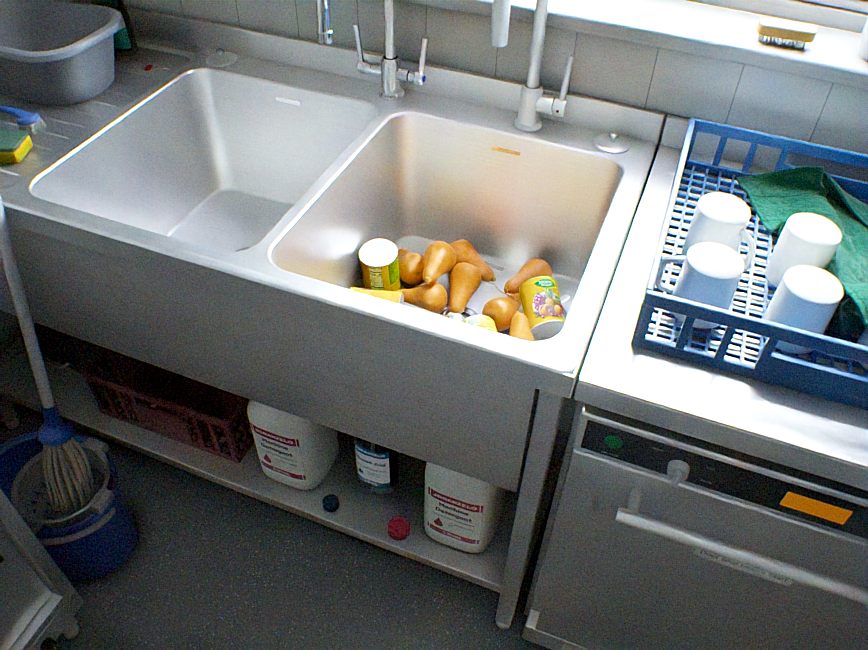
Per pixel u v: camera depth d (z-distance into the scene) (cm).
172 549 175.2
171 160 159.4
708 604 122.4
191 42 165.5
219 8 158.2
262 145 165.9
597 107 139.5
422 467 170.0
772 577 110.8
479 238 159.6
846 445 90.4
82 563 162.9
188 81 157.5
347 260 143.2
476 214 155.8
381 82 147.9
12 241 129.5
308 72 157.1
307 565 173.3
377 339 108.6
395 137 148.2
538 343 101.4
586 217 146.1
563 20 129.4
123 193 148.2
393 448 126.9
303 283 109.0
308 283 109.0
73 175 134.7
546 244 154.0
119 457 193.4
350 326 108.0
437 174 153.1
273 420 148.8
